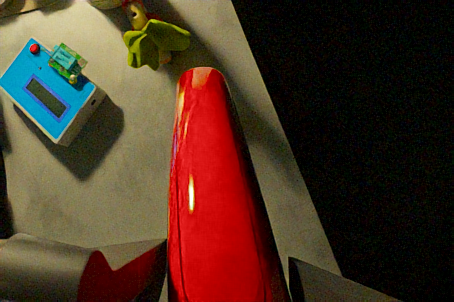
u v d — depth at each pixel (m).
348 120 1.082
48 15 0.534
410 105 1.033
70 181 0.428
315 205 1.044
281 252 0.321
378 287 0.931
